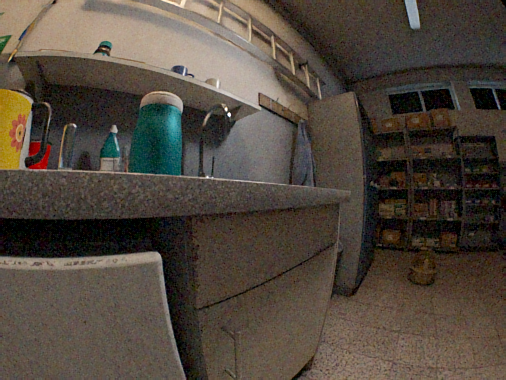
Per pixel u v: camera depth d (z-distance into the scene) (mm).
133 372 108
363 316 949
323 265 516
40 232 126
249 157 1074
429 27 856
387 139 2610
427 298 846
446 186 1578
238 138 1015
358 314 989
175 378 140
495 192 915
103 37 444
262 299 317
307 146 1280
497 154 777
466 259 1087
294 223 385
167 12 631
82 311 92
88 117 486
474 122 1177
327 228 522
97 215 117
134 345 119
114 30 470
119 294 120
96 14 370
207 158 877
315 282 483
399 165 2501
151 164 209
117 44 503
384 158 2391
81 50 391
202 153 763
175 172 236
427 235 2047
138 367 114
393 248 2327
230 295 263
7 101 57
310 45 1910
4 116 60
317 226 469
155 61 650
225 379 247
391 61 2003
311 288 466
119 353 105
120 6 439
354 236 1283
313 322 510
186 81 580
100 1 348
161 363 134
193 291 226
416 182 2005
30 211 73
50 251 97
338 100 1361
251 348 298
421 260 1131
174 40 697
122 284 123
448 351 268
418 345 463
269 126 1207
